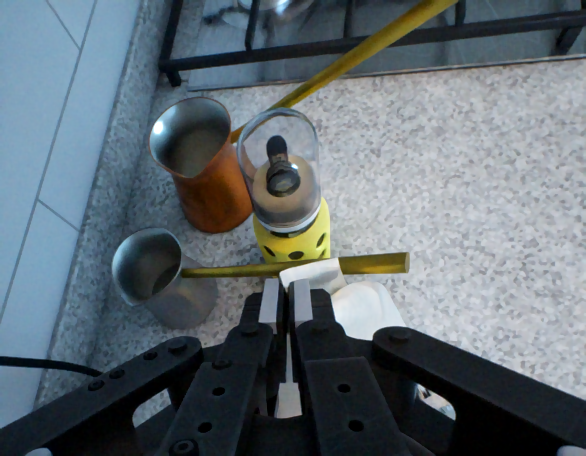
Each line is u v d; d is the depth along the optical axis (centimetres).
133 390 7.5
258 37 39.6
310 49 34.9
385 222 31.8
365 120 34.7
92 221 33.1
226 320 32.9
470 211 30.4
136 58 37.3
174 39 42.9
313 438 5.9
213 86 39.3
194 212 33.1
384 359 7.9
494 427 6.2
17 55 25.2
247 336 8.9
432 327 28.9
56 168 29.4
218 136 31.6
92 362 34.8
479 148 31.6
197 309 31.5
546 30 32.4
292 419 6.5
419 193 31.8
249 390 6.3
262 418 6.6
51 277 29.9
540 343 27.0
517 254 28.8
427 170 32.1
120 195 36.8
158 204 37.6
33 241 27.9
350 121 35.0
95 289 34.3
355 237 32.1
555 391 6.1
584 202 28.7
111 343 34.9
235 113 38.3
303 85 25.3
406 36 32.7
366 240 31.8
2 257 25.5
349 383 6.1
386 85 35.1
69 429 6.6
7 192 25.4
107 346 34.9
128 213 38.2
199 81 39.9
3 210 25.2
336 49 34.6
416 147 32.9
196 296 30.5
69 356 31.8
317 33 37.9
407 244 30.9
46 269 29.3
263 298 11.1
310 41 37.9
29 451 6.2
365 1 37.6
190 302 30.4
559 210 28.9
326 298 11.6
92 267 33.7
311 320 9.3
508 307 28.0
